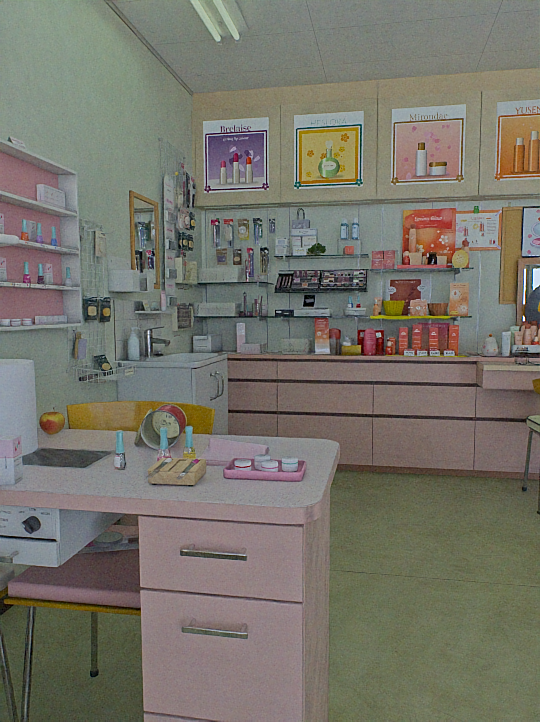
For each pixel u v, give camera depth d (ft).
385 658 5.829
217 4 8.707
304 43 10.526
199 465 3.552
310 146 12.500
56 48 7.636
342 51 10.859
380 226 12.978
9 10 6.681
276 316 12.610
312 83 12.403
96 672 5.554
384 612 6.709
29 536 3.472
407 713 5.038
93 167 8.646
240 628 3.255
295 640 3.201
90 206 8.577
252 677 3.271
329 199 12.515
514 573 7.682
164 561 3.303
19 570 7.031
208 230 13.670
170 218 11.442
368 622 6.496
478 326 12.794
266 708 3.273
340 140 12.372
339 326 13.362
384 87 12.181
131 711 5.073
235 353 12.926
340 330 13.144
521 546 8.548
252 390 12.725
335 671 5.623
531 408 11.678
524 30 10.056
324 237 13.231
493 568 7.831
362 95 12.278
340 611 6.734
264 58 11.154
